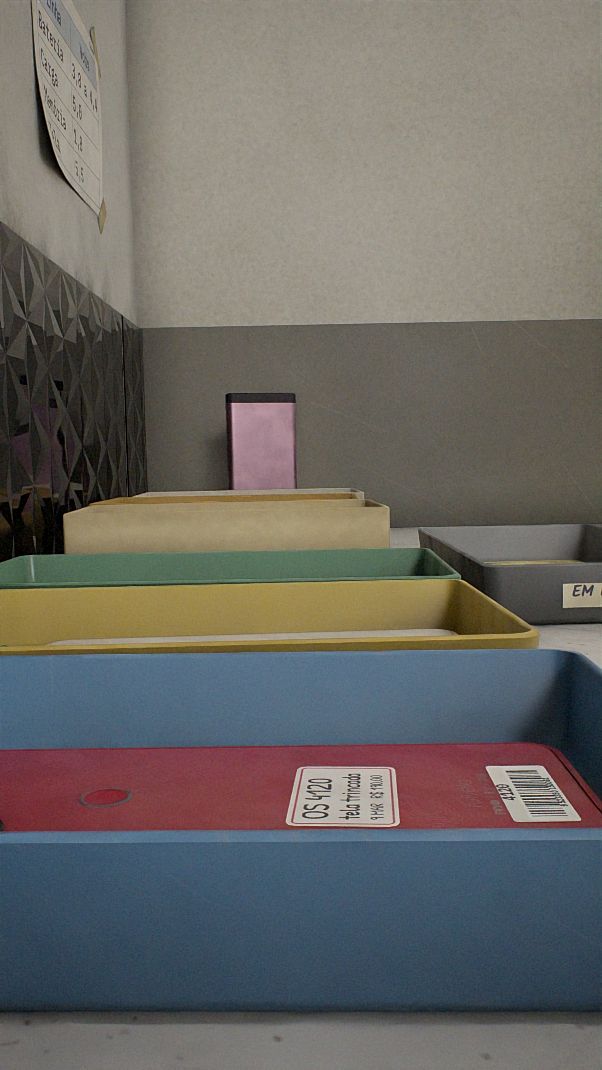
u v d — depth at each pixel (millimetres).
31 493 593
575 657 245
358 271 1018
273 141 1006
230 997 137
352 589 391
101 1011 141
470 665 251
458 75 1001
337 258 1017
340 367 1027
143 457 1012
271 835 133
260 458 939
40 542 609
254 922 134
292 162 1008
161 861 133
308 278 1019
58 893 134
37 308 614
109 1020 139
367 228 1015
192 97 1002
